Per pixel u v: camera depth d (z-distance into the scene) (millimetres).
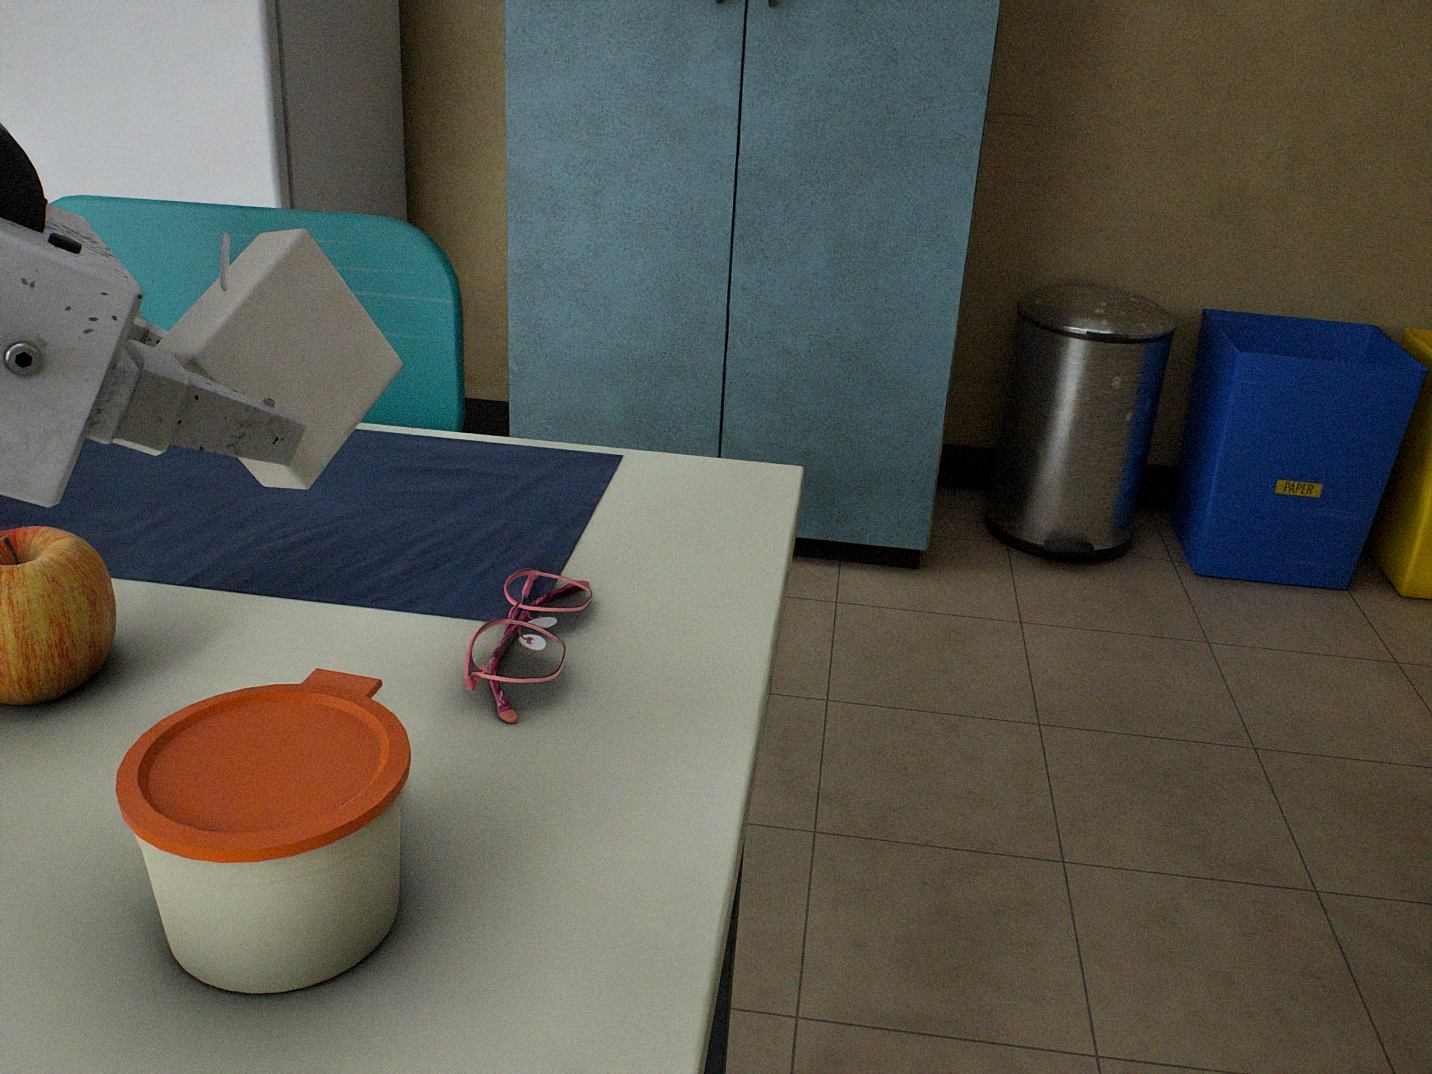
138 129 2060
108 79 2031
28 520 735
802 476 865
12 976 423
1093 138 2470
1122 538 2521
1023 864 1662
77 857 479
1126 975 1487
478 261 2734
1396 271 2498
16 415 235
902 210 2109
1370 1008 1455
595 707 594
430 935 454
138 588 671
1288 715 2028
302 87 2119
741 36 2026
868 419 2269
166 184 2094
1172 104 2425
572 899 476
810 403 2271
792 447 2310
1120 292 2464
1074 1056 1372
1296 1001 1461
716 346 2249
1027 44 2414
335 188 2299
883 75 2024
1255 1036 1409
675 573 722
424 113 2615
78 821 498
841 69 2028
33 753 536
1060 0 2374
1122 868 1664
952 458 2783
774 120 2075
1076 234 2551
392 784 421
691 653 643
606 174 2146
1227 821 1767
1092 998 1451
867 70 2024
